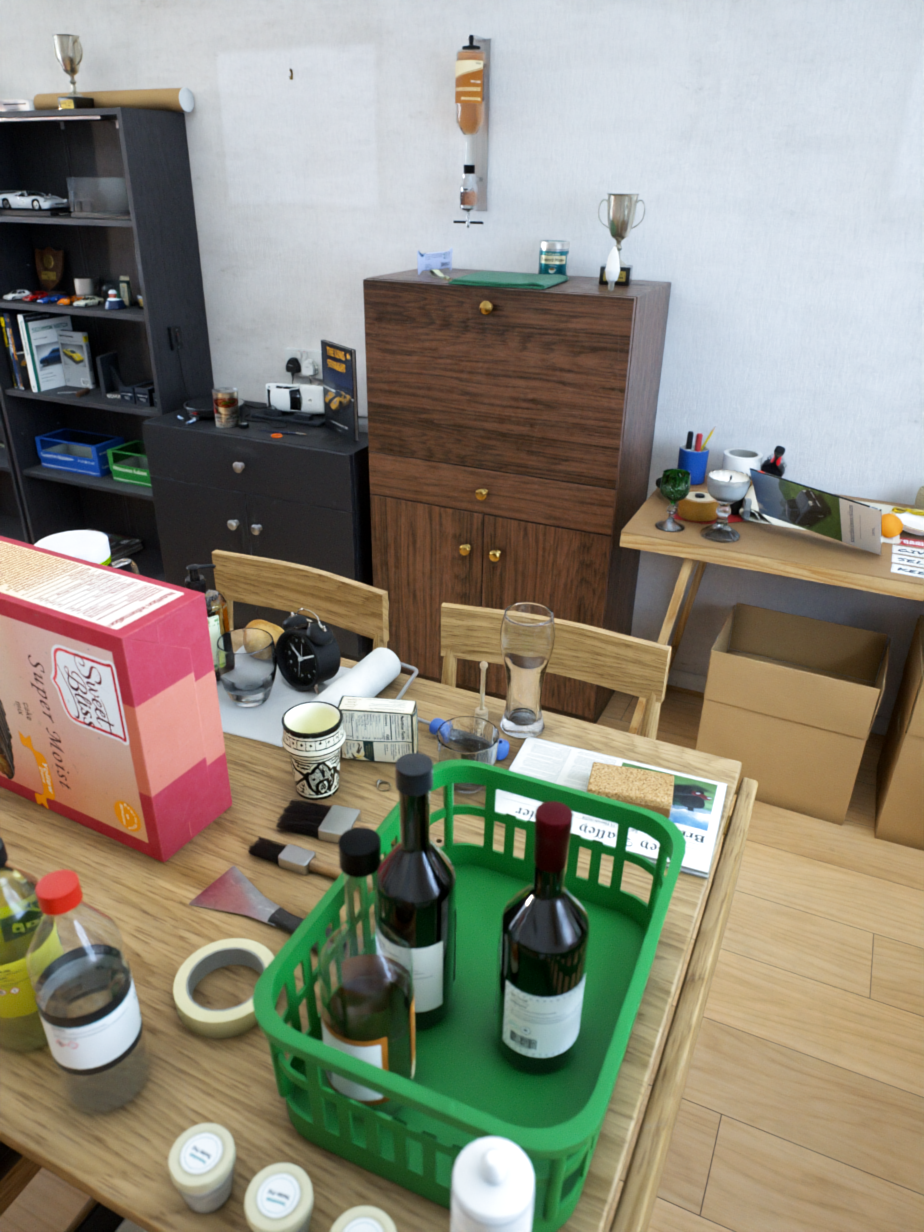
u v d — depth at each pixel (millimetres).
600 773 1169
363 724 1216
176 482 2888
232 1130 765
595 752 1261
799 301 2238
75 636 957
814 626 2388
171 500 2931
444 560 2560
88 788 1074
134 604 988
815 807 2270
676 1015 908
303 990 791
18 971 780
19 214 2967
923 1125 1540
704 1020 1732
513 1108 781
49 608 976
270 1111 781
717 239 2261
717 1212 1407
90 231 3096
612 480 2236
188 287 2941
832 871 2109
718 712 2290
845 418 2305
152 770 1004
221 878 1037
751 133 2132
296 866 1043
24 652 1019
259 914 983
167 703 1001
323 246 2750
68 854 1070
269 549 2831
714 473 2044
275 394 2872
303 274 2821
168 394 2960
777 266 2227
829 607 2528
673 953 947
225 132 2733
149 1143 753
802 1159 1486
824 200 2124
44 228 3180
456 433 2373
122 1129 764
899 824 2173
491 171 2435
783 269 2224
